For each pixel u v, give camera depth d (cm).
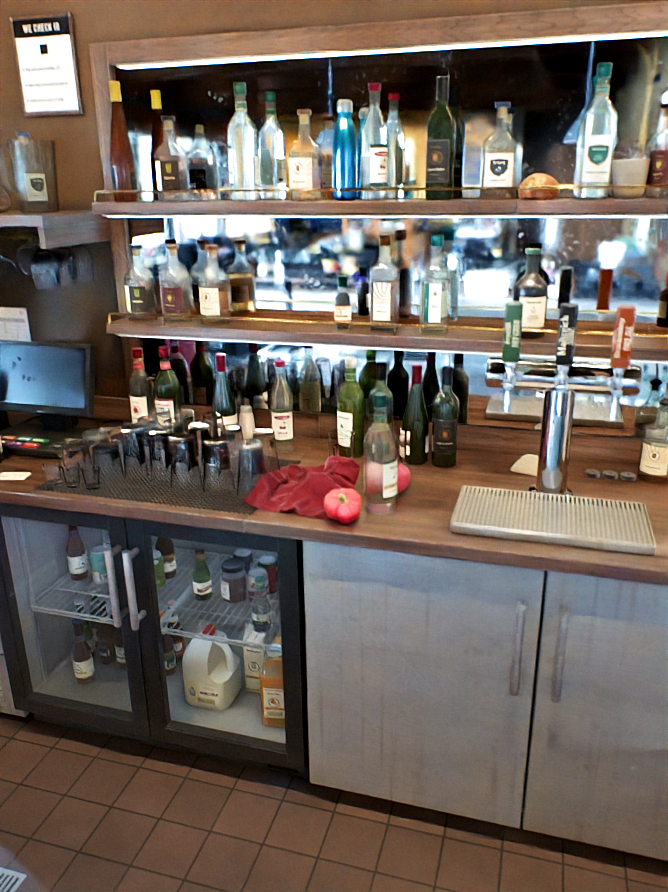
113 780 222.5
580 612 170.2
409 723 194.7
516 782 191.2
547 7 185.7
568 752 183.7
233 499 195.8
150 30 215.5
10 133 239.0
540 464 193.4
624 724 176.7
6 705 245.3
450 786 197.8
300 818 208.3
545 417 188.8
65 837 203.2
